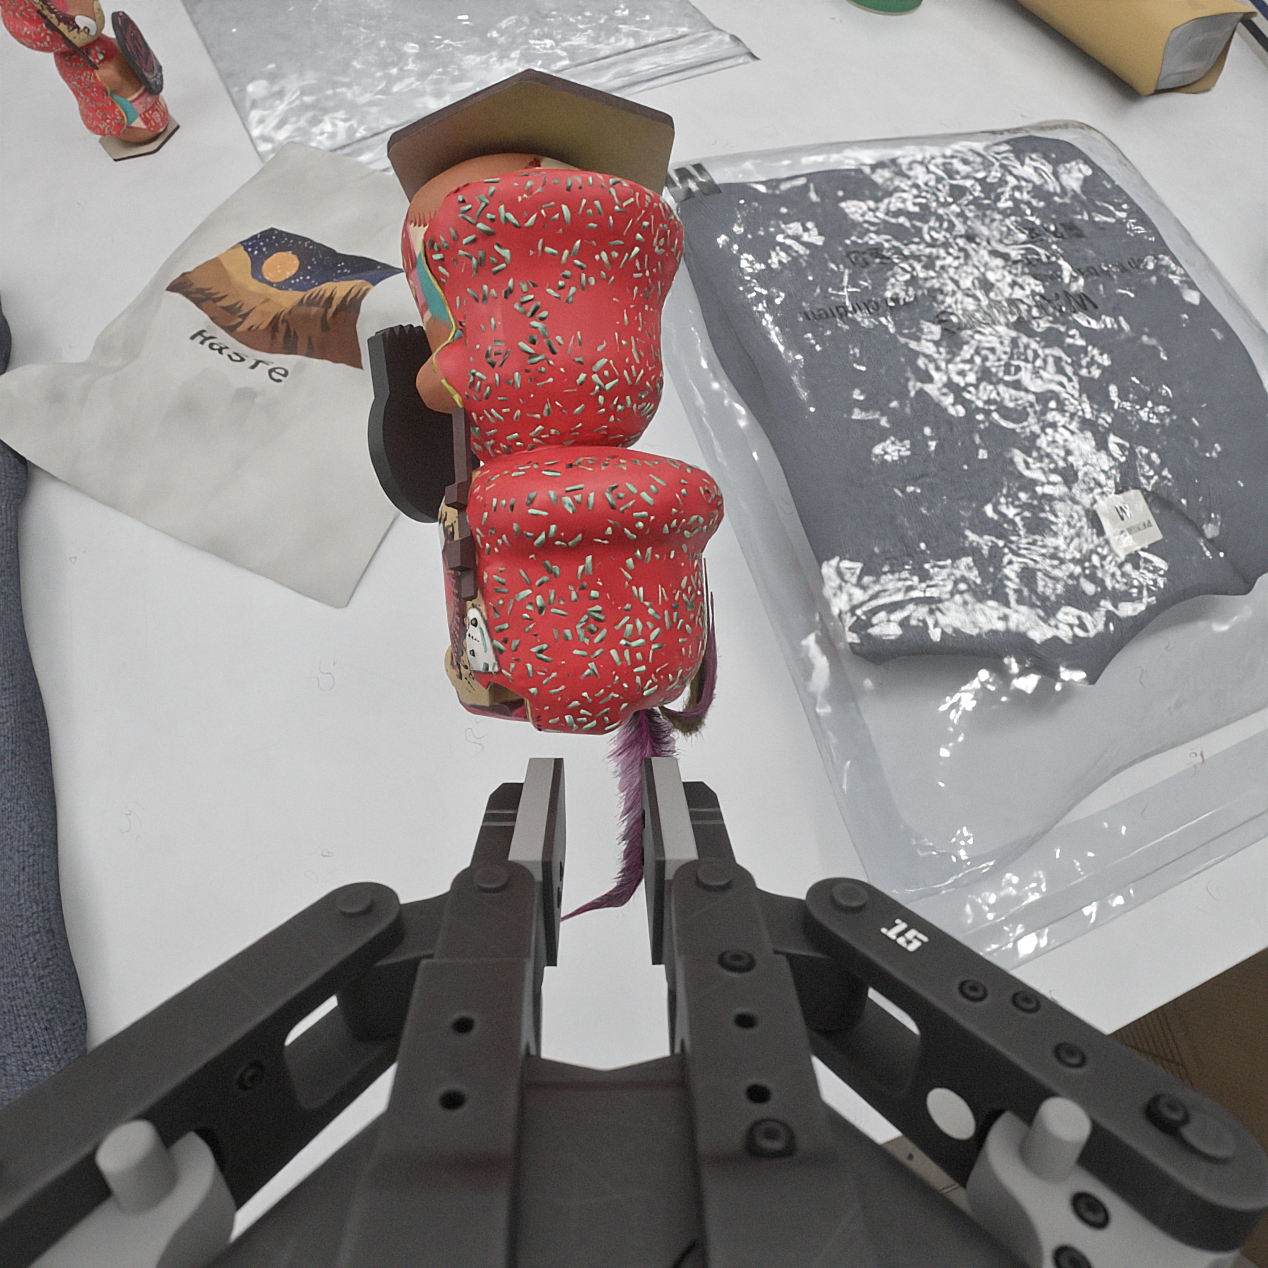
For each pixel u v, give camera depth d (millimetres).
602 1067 276
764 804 311
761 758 317
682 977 75
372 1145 57
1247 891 297
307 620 335
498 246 116
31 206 434
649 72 474
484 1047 63
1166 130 476
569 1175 55
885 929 86
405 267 136
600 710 131
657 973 288
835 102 468
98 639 330
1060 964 288
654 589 129
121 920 288
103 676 324
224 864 298
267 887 296
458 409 132
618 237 120
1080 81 492
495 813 122
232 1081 66
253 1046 68
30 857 275
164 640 330
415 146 121
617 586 125
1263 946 289
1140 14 441
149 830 301
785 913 97
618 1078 67
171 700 321
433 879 299
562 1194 54
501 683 130
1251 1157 53
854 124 460
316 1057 85
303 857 300
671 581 131
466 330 126
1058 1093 61
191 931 288
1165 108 485
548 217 114
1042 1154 58
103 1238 52
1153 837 305
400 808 308
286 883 296
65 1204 51
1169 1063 731
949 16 516
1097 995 283
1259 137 478
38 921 264
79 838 299
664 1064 69
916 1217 51
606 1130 60
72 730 315
